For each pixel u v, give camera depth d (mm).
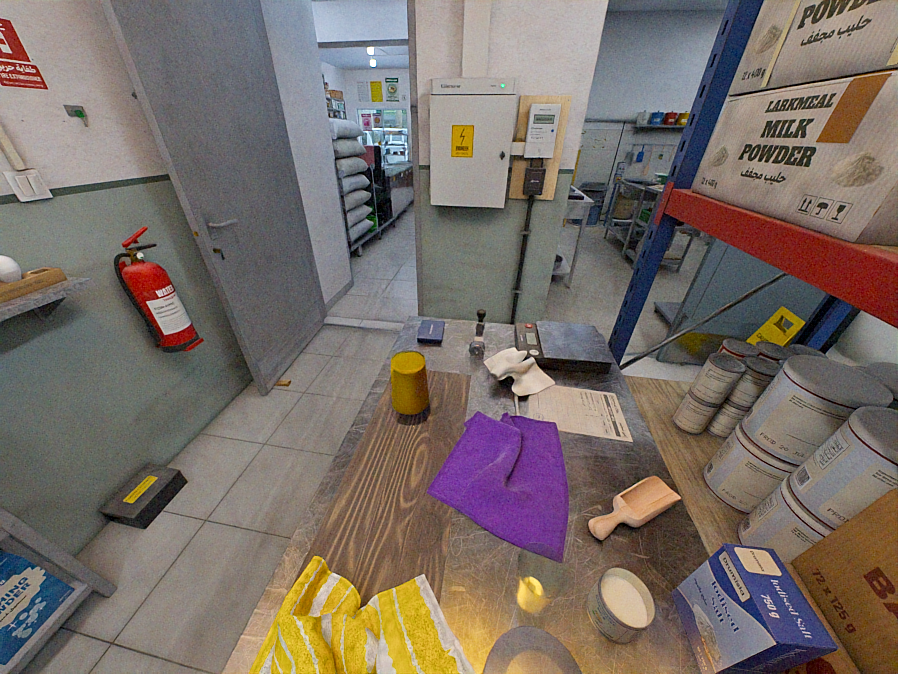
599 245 4719
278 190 1919
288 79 2041
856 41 363
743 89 541
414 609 315
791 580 313
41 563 1059
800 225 419
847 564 348
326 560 456
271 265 1900
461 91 1558
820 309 854
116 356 1267
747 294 843
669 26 4551
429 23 1524
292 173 2125
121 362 1287
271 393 1961
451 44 1554
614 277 3646
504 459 571
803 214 415
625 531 494
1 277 862
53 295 916
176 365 1528
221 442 1645
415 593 338
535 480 565
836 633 348
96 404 1213
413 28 1541
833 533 366
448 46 1560
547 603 416
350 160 3734
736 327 2035
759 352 759
